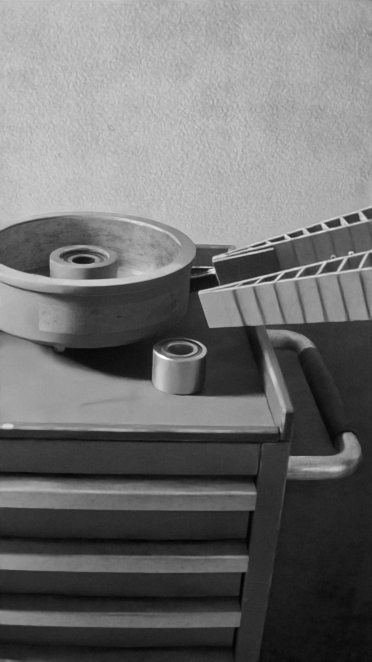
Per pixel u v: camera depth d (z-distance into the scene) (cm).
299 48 108.2
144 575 84.1
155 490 77.5
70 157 112.4
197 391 85.3
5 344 92.0
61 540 81.7
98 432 76.4
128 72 108.1
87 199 115.1
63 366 88.3
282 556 144.0
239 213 117.5
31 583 83.7
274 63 108.9
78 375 86.8
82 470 78.1
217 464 78.8
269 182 115.9
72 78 107.9
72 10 104.0
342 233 42.2
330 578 147.1
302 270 38.9
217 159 114.0
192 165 114.2
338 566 146.1
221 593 85.9
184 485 78.5
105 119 110.6
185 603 85.3
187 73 108.7
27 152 111.7
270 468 79.4
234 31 106.7
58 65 107.0
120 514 80.6
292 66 109.2
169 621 84.2
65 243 101.8
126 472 78.5
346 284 37.4
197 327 98.8
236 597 86.6
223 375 88.6
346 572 146.8
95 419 79.3
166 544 82.2
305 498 139.0
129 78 108.5
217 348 94.2
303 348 109.7
